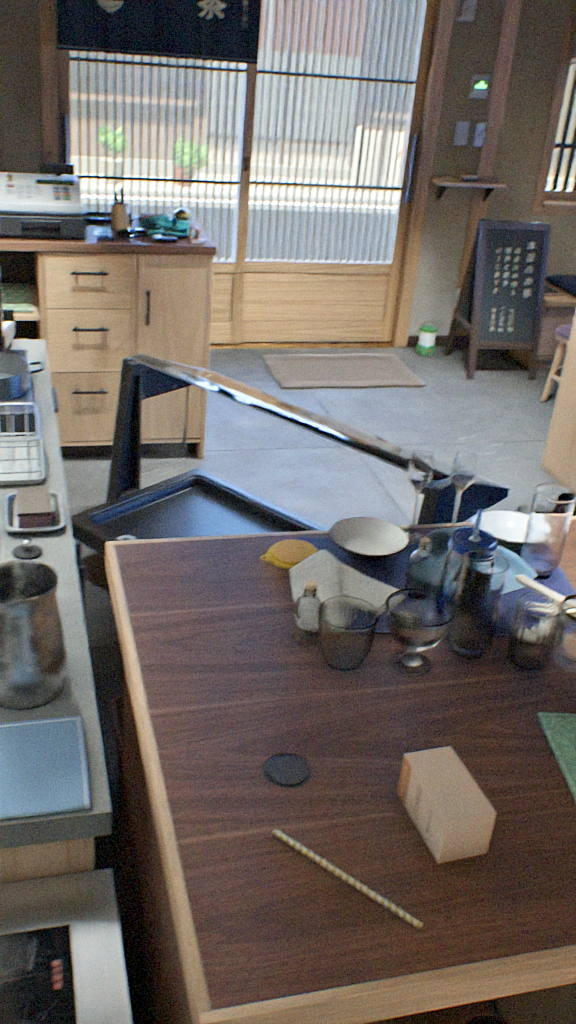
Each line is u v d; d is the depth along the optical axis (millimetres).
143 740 1280
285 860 1106
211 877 1076
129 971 1657
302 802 1187
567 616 1439
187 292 3916
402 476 4290
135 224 4074
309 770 1238
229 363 5403
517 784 1246
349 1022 981
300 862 1105
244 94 5061
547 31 5273
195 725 1295
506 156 5539
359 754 1272
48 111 4835
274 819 1159
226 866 1091
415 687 1407
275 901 1054
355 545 1737
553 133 5539
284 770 1232
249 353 5580
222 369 5308
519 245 5358
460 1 5085
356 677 1416
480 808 1114
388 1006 985
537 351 5528
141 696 1338
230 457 4317
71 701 1456
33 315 3823
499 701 1394
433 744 1301
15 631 1369
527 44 5278
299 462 4330
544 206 5730
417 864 1116
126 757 1536
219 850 1110
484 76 5295
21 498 1922
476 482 2847
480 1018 1319
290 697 1363
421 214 5565
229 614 1532
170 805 1165
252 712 1328
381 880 1092
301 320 5763
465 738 1317
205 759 1240
